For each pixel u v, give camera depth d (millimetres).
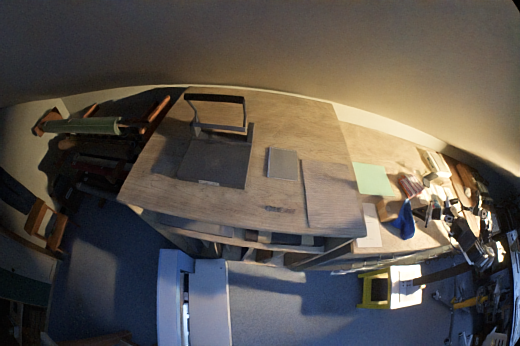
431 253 835
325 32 202
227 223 516
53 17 76
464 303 663
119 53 321
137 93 1172
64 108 1254
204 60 466
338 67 353
